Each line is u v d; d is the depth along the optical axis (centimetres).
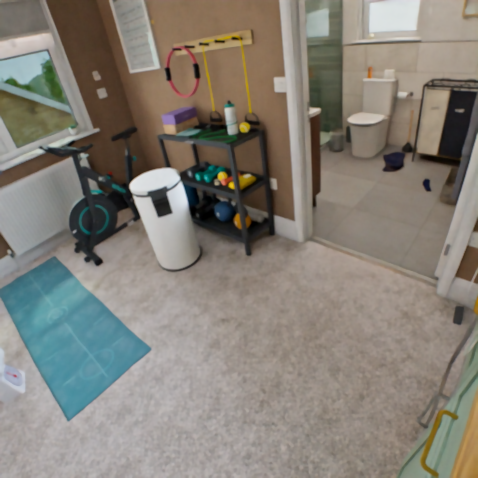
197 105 226.5
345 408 129.1
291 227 229.4
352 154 352.6
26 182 238.5
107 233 267.0
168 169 206.7
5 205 231.6
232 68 185.0
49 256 271.2
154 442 128.4
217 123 223.2
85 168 231.7
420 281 181.7
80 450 128.2
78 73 246.8
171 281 217.9
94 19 239.4
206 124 219.8
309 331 166.7
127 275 230.7
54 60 242.1
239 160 229.9
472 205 131.7
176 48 198.5
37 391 156.3
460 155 286.1
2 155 238.1
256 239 243.8
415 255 201.3
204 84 209.1
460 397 62.9
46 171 248.0
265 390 142.6
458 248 147.3
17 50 219.5
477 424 41.9
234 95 196.9
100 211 255.9
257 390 143.2
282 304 185.8
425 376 133.7
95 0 234.0
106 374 160.5
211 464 118.3
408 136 335.8
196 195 279.7
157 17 201.0
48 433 136.1
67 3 220.0
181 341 173.8
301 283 197.7
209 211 264.7
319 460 113.7
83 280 233.6
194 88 207.3
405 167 311.3
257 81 178.5
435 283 178.2
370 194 275.1
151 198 180.3
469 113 259.8
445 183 252.8
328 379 142.0
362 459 111.2
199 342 171.6
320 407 131.5
